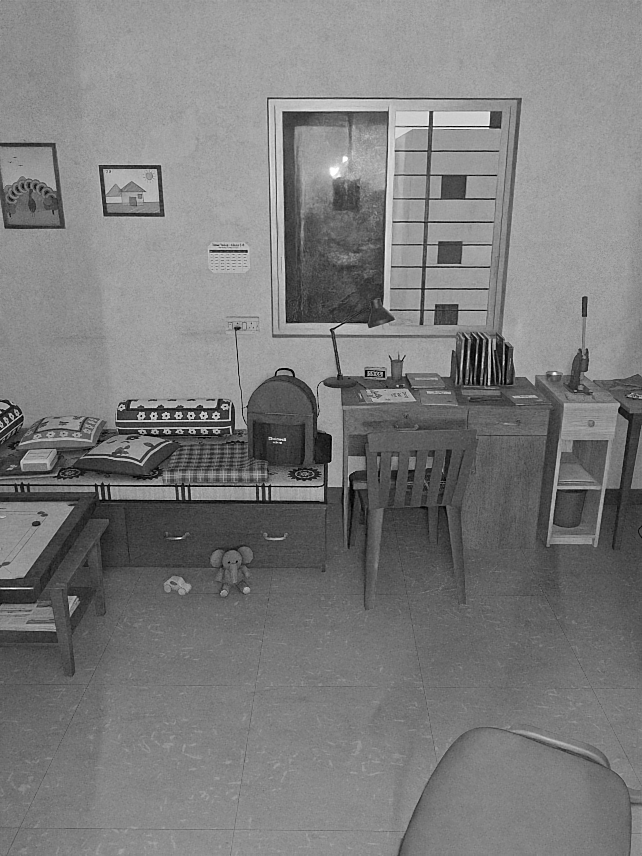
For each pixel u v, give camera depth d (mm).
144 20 3293
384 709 2504
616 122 3417
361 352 3794
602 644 2855
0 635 2678
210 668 2711
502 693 2583
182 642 2861
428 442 2862
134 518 3267
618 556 3515
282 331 3847
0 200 3557
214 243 3616
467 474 2988
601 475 3504
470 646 2841
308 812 2099
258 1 3264
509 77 3358
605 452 3455
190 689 2600
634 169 3485
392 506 3062
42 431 3558
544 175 3498
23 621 2722
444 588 3239
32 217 3574
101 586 2985
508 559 3486
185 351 3800
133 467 3221
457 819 1530
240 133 3447
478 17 3277
